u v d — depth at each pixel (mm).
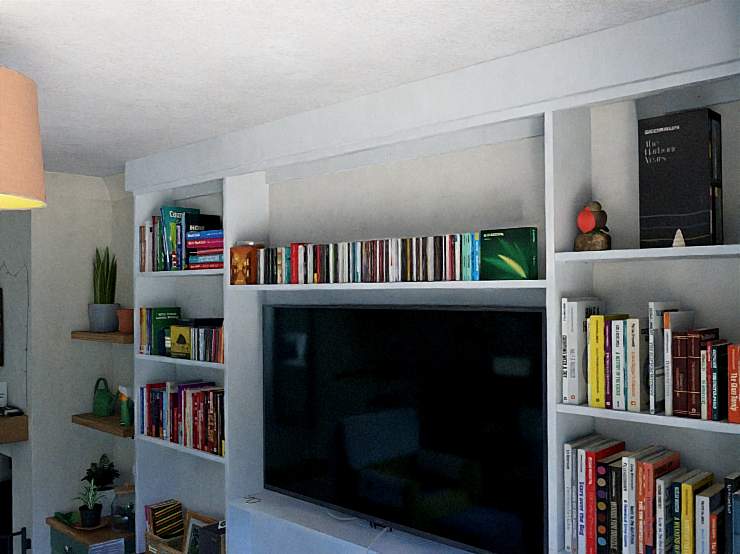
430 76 1866
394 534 2161
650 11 1432
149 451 3055
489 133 1969
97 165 3133
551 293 1637
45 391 3347
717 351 1394
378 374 2134
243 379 2594
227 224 2553
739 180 1532
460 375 1920
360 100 2048
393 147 2221
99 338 3218
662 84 1458
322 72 1825
